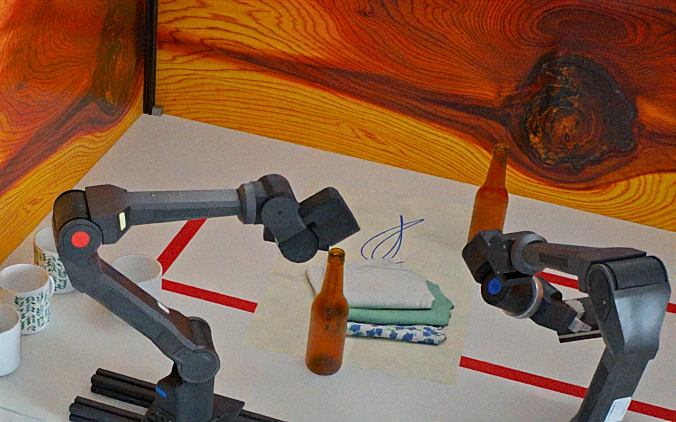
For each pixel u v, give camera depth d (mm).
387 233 2691
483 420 2267
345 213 1994
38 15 2447
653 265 1775
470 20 2661
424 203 2781
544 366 2383
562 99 2676
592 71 2623
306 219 1994
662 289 1769
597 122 2673
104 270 2003
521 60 2665
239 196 1971
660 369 2387
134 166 2857
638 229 2735
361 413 2271
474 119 2768
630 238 2708
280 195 1957
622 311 1759
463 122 2780
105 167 2850
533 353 2411
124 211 1930
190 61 2941
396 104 2815
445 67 2732
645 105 2619
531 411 2288
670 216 2719
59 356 2361
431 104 2785
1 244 2549
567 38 2608
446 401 2302
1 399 2268
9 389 2289
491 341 2434
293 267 2590
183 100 2999
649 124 2636
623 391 1836
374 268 2549
